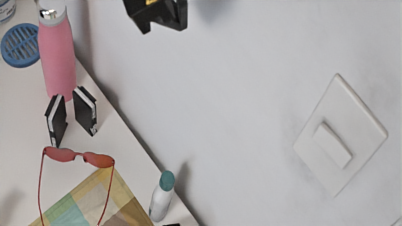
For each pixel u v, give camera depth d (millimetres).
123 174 803
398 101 312
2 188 782
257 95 486
